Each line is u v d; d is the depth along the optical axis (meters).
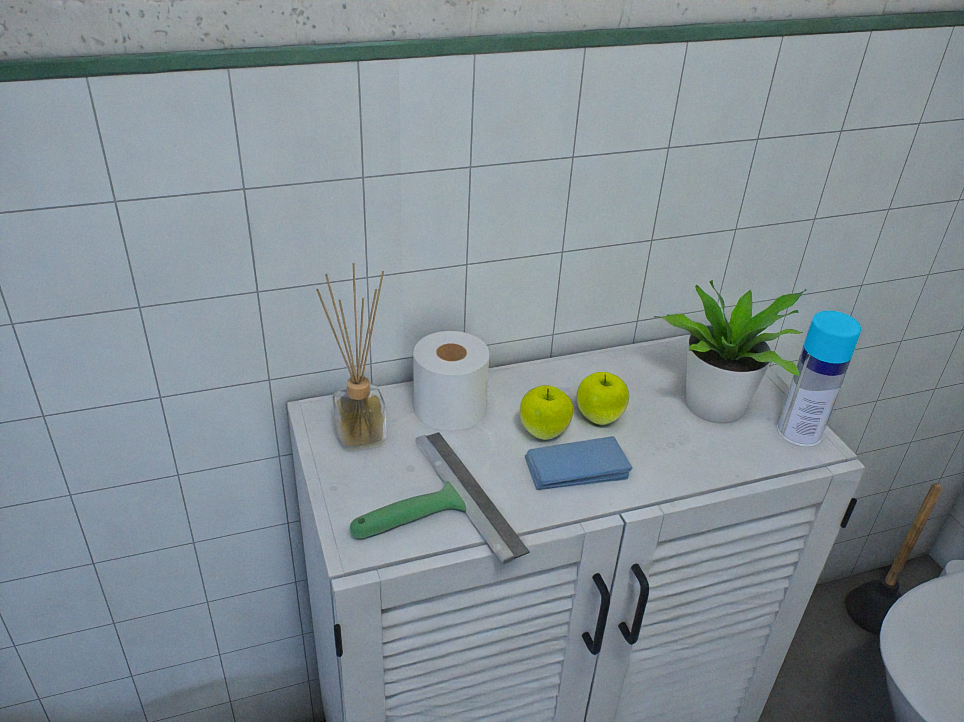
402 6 1.010
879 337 1.646
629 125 1.195
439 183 1.152
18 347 1.093
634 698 1.402
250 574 1.467
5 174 0.969
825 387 1.179
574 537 1.092
